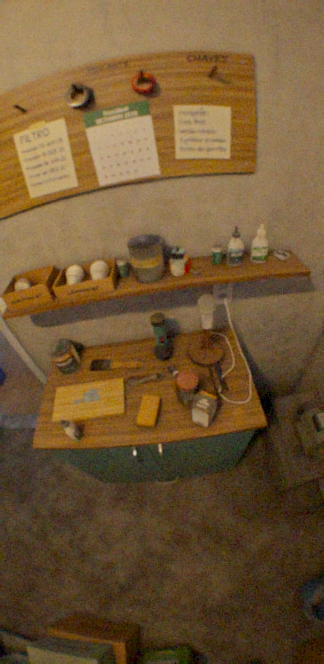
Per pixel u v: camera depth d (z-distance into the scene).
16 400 1.903
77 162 0.524
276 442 1.242
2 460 1.513
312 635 0.534
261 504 1.206
